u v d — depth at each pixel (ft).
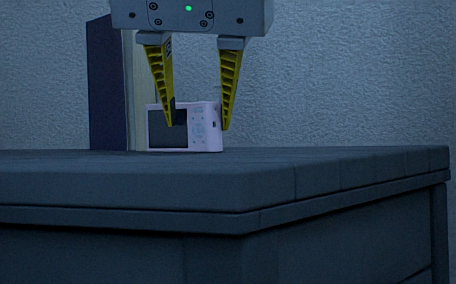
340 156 1.984
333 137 3.224
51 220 1.720
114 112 2.989
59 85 3.934
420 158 2.491
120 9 2.323
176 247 1.633
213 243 1.566
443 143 3.006
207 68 3.511
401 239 2.414
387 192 2.212
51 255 1.801
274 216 1.610
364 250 2.139
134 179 1.609
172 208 1.567
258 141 3.394
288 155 2.141
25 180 1.755
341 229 2.002
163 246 1.649
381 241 2.258
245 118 3.422
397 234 2.382
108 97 3.030
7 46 4.100
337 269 1.974
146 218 1.596
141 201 1.601
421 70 3.041
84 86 3.856
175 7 2.278
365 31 3.148
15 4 4.067
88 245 1.747
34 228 1.831
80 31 3.860
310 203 1.763
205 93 3.519
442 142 3.007
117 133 2.973
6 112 4.114
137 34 2.370
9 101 4.102
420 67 3.043
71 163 1.952
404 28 3.070
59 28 3.926
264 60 3.371
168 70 2.467
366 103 3.152
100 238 1.730
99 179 1.653
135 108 2.918
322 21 3.237
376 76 3.130
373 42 3.133
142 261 1.676
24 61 4.045
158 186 1.580
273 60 3.350
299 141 3.299
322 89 3.244
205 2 2.249
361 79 3.160
